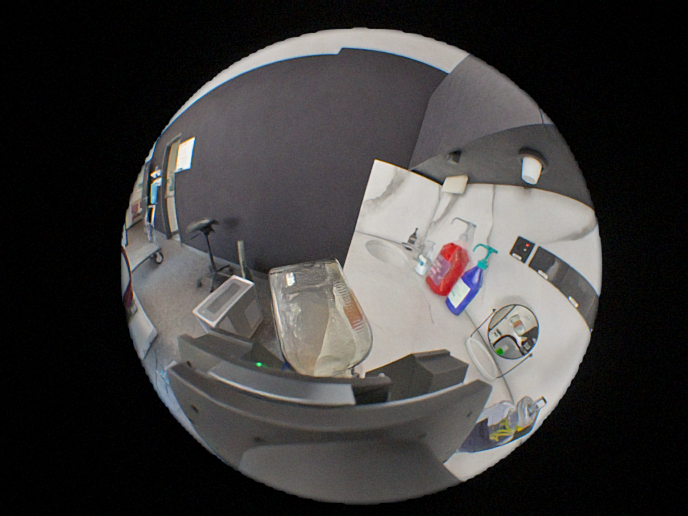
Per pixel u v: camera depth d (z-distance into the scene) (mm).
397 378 67
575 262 112
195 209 1134
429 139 562
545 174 148
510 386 210
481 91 132
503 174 336
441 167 631
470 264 602
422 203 1034
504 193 412
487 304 448
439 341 379
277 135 848
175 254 1227
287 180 1072
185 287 972
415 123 721
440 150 438
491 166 343
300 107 722
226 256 1495
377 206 1070
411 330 399
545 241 232
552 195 179
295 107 717
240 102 553
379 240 1134
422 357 59
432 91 533
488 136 188
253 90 503
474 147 298
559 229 172
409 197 1019
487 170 390
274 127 801
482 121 187
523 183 285
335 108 684
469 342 370
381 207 1073
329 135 803
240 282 902
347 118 732
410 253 1066
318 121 738
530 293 272
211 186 1018
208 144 736
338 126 766
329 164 922
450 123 351
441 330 424
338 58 373
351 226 1170
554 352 119
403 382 61
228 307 686
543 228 238
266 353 58
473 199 626
